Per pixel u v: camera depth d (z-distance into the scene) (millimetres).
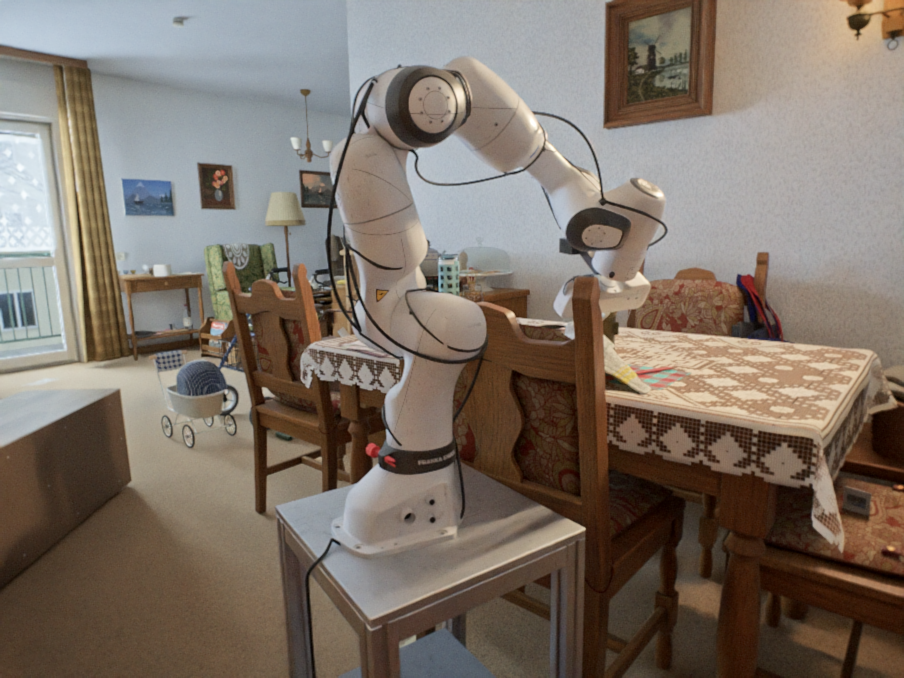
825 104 1880
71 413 2179
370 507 895
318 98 6302
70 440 2168
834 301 1943
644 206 991
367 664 767
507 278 2811
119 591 1800
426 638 1195
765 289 1985
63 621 1658
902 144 1765
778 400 1090
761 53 1978
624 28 2245
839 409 1044
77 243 4897
